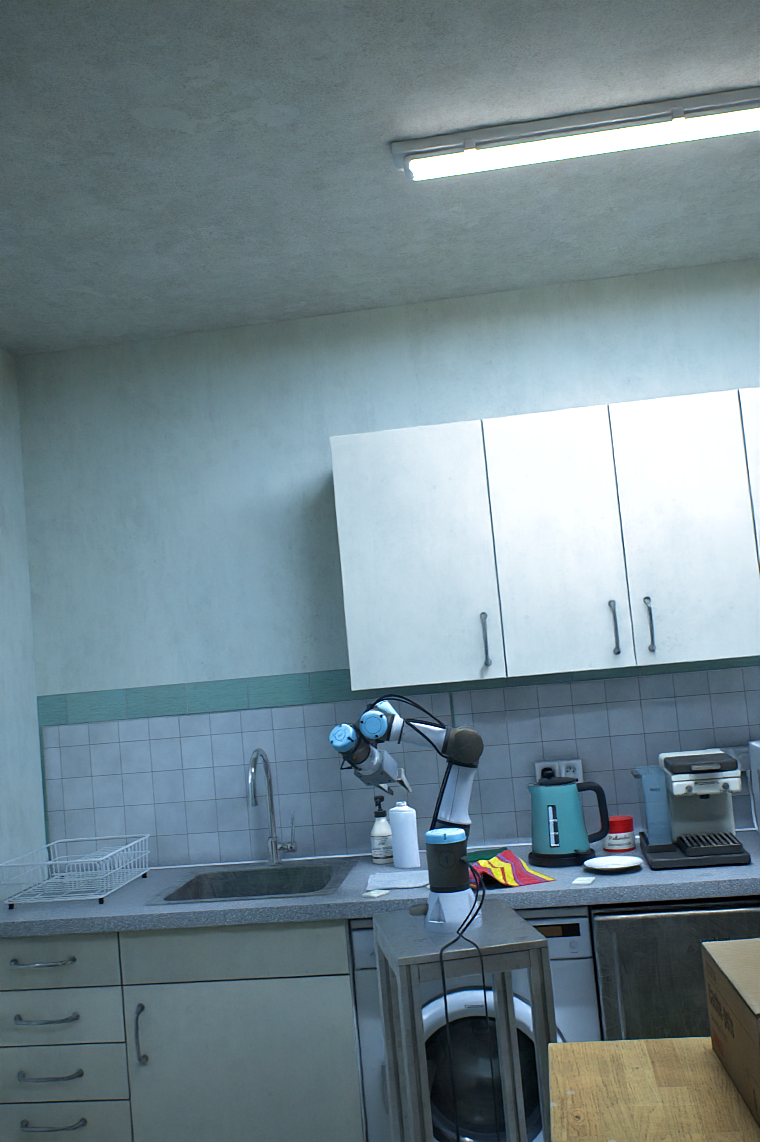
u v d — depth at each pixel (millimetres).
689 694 3200
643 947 2564
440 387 3379
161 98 2065
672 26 1974
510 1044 2543
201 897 3219
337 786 3330
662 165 2562
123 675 3461
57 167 2303
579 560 2954
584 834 2926
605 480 2959
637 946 2566
